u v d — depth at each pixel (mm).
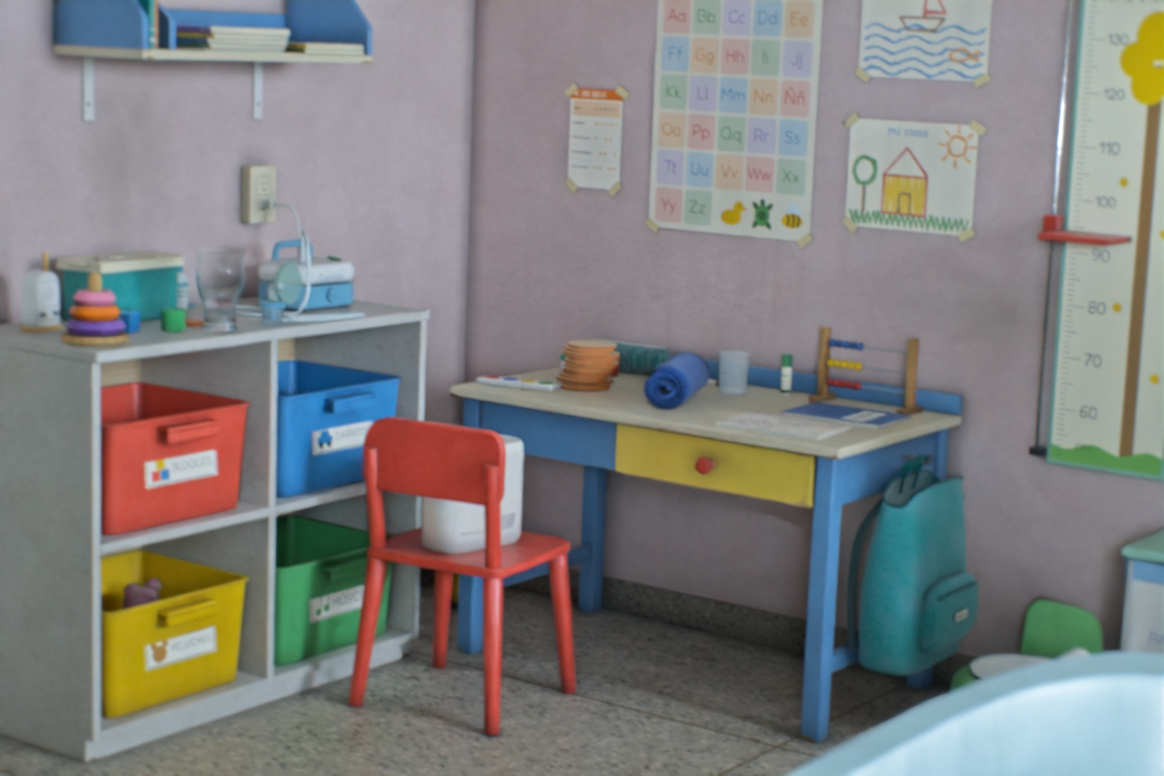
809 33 4204
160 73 3958
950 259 4082
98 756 3597
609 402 4083
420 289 4669
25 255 3751
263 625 3884
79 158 3824
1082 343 3932
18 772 3514
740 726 3899
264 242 4245
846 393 4225
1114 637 3971
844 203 4204
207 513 3747
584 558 4593
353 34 4095
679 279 4458
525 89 4640
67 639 3566
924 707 1575
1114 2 3820
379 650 4153
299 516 4340
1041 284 3976
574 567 4713
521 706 3966
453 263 4753
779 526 4382
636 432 3963
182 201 4046
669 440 3921
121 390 3918
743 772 3651
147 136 3951
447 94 4658
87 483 3489
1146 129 3813
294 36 4187
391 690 4032
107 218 3897
